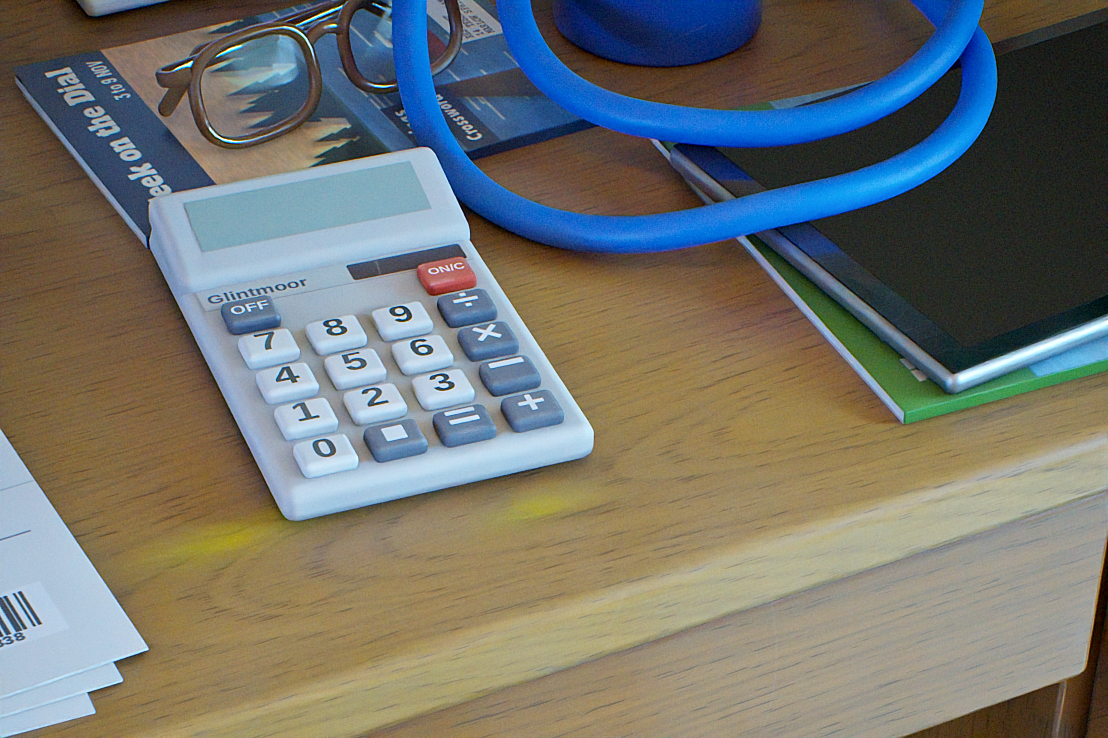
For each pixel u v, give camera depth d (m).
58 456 0.891
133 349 0.937
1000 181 1.000
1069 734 1.045
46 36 1.098
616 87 1.076
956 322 0.932
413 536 0.864
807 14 1.124
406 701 0.831
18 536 0.854
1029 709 1.052
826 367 0.937
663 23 1.074
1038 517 0.928
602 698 0.879
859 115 1.010
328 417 0.876
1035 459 0.904
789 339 0.949
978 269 0.957
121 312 0.953
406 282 0.944
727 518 0.874
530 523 0.870
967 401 0.919
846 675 0.930
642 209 1.010
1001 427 0.914
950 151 0.996
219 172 1.014
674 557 0.859
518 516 0.873
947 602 0.932
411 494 0.873
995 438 0.909
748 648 0.898
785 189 0.967
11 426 0.903
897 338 0.929
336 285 0.941
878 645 0.928
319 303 0.933
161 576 0.847
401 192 0.968
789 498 0.882
